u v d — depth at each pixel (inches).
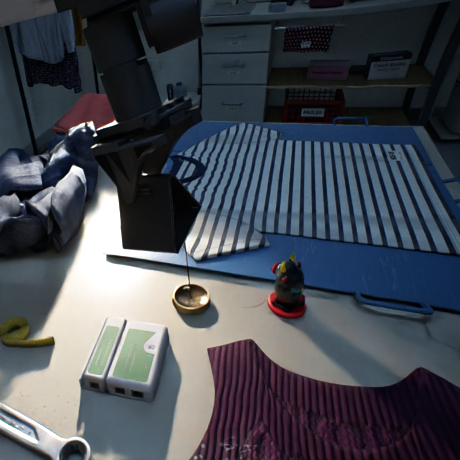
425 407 18.86
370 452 17.39
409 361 21.35
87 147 37.46
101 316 25.53
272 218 31.88
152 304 26.01
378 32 122.06
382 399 19.50
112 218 34.87
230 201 34.46
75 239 32.73
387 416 18.89
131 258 29.66
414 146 39.84
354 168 37.33
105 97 51.87
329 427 18.57
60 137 39.94
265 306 25.11
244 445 17.84
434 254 27.26
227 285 26.89
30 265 30.43
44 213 29.28
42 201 29.70
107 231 33.28
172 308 25.58
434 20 115.31
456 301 23.94
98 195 38.44
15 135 125.41
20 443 19.35
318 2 104.52
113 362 21.43
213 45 116.45
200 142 45.45
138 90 17.72
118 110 18.26
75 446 18.45
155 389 20.63
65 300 27.00
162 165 20.87
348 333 22.97
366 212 31.48
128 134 19.53
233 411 19.11
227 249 29.01
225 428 18.49
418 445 17.67
